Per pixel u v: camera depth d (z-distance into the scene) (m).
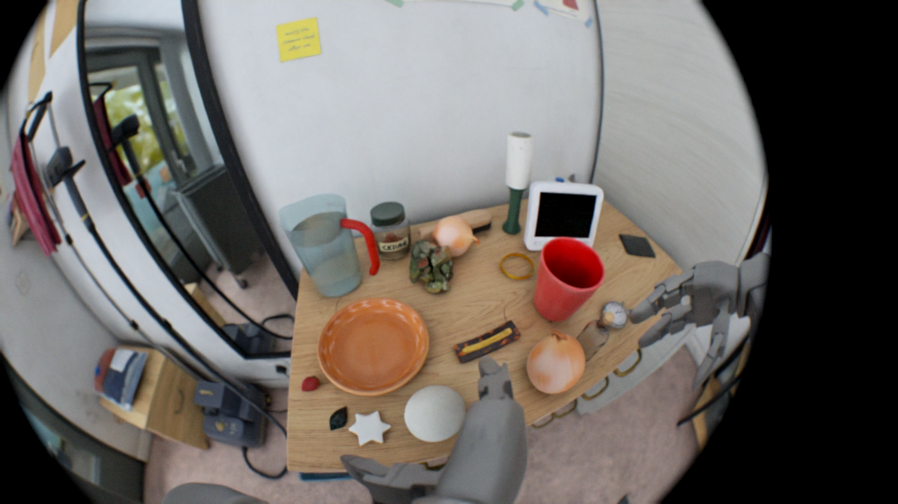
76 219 0.403
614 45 0.288
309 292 0.451
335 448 0.215
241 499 0.069
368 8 0.322
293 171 0.481
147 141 0.362
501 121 0.469
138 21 0.202
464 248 0.421
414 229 0.556
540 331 0.288
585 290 0.222
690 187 0.203
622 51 0.273
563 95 0.434
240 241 0.538
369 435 0.220
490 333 0.307
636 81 0.278
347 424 0.242
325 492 0.584
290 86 0.387
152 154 0.381
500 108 0.452
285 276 0.601
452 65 0.396
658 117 0.253
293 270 0.625
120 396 0.441
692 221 0.208
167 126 0.359
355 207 0.546
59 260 0.455
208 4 0.254
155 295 0.626
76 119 0.256
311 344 0.354
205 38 0.295
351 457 0.131
